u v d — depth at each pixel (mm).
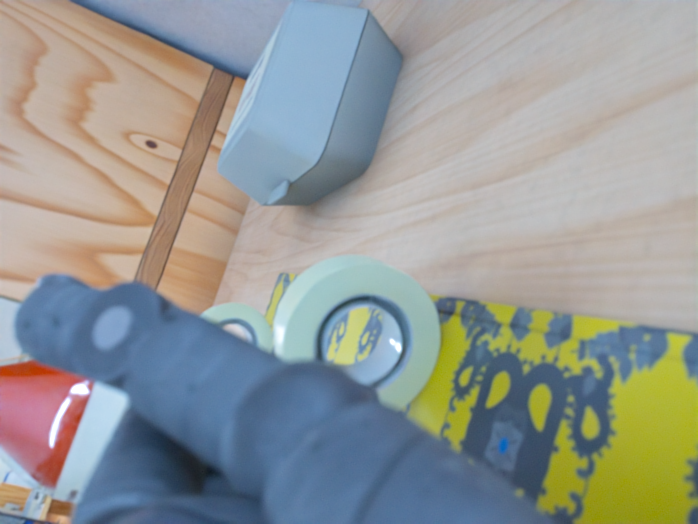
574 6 210
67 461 204
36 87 733
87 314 97
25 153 724
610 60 180
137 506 78
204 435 80
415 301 202
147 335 90
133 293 96
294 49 346
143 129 773
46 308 103
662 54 160
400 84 362
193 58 801
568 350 151
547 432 148
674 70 154
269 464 72
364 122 356
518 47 238
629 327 136
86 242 740
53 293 105
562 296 163
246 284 598
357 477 64
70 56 749
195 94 799
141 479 83
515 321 175
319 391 75
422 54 344
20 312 105
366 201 344
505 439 161
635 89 165
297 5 352
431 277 238
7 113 720
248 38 744
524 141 209
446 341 207
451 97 283
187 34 784
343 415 72
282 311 202
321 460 67
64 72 745
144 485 81
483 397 177
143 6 746
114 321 94
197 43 800
